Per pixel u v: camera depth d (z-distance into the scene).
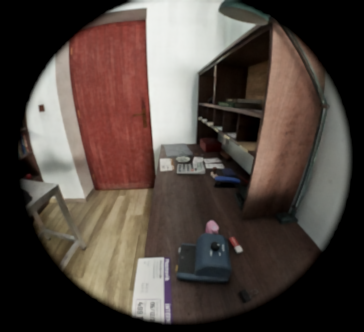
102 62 1.426
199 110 1.447
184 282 0.370
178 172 0.944
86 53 1.364
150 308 0.300
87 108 1.592
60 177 1.605
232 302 0.314
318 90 0.408
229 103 0.762
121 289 0.892
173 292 0.344
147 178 2.029
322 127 0.415
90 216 1.544
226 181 0.797
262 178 0.516
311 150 0.506
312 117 0.443
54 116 1.337
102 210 1.646
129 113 1.671
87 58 1.386
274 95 0.404
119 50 1.402
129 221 1.512
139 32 1.354
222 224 0.569
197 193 0.760
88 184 1.861
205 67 1.029
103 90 1.540
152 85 1.346
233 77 0.892
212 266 0.335
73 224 1.051
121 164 1.908
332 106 0.399
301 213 0.553
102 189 2.025
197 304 0.315
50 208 1.597
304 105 0.424
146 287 0.351
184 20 1.150
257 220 0.583
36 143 1.412
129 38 1.366
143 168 1.963
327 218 0.427
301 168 0.521
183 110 1.468
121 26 1.305
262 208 0.577
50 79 1.190
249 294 0.329
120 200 1.831
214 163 1.113
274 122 0.437
